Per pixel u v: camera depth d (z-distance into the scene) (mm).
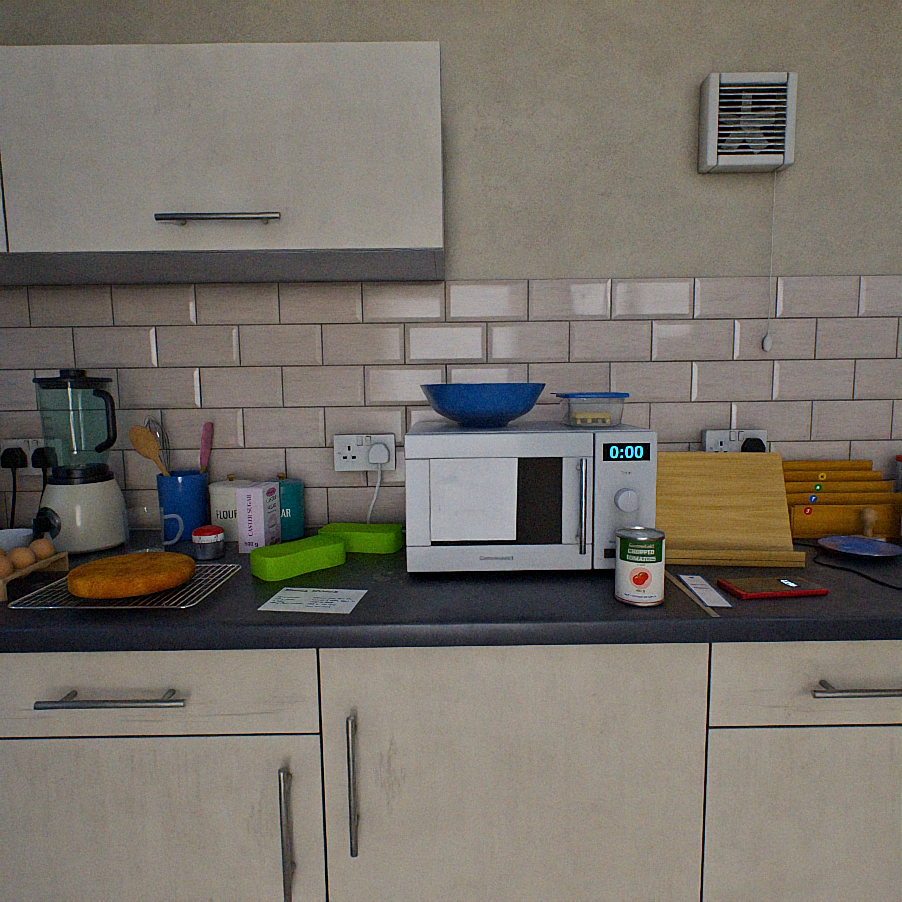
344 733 925
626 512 1070
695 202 1422
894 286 1438
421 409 1464
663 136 1406
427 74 1068
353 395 1458
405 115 1075
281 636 887
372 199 1090
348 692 918
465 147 1406
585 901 958
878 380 1462
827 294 1439
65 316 1434
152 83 1066
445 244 1429
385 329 1442
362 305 1440
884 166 1416
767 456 1231
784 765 935
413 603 964
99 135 1075
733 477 1226
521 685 918
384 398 1459
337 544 1170
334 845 945
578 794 938
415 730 925
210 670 913
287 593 1015
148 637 886
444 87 1391
